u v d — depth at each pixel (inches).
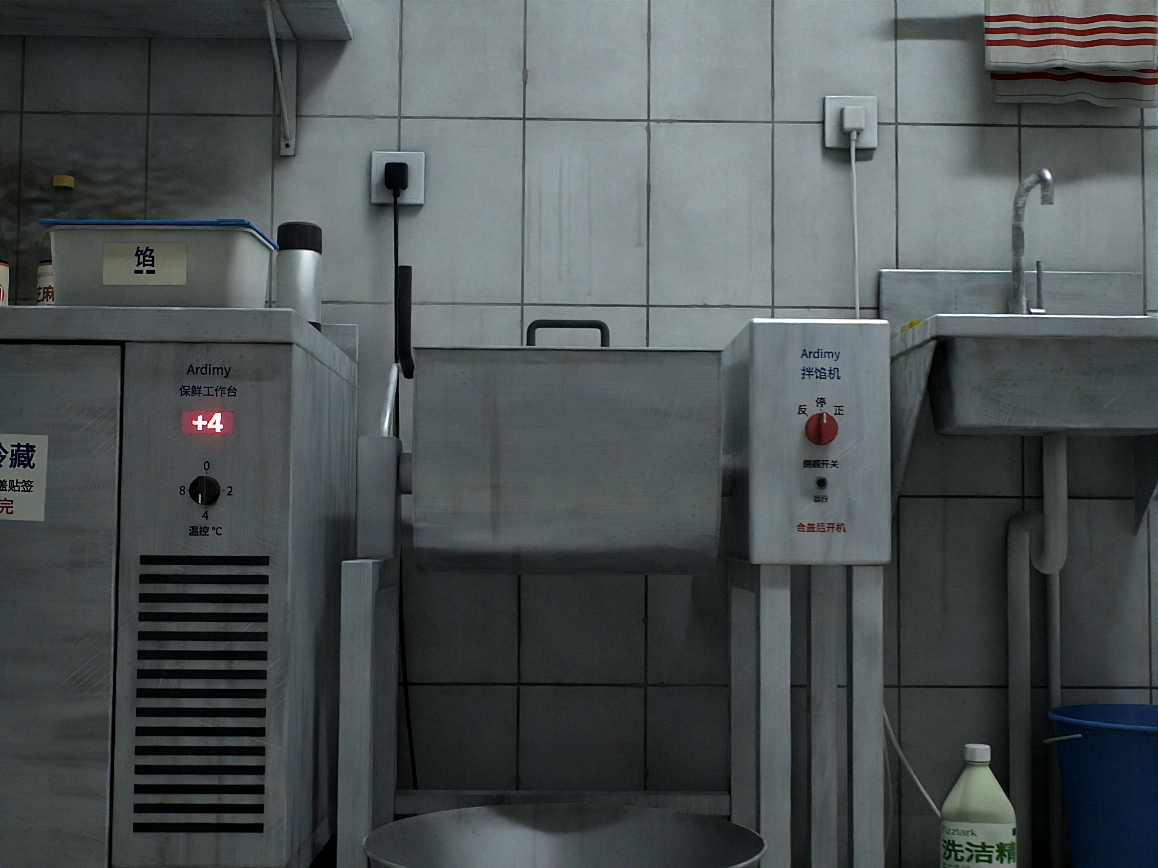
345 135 96.60
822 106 97.38
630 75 97.24
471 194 96.54
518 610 95.00
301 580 73.80
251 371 71.14
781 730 77.69
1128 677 95.56
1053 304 96.12
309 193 96.33
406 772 94.24
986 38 94.47
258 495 70.80
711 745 94.74
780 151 97.14
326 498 81.76
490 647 94.82
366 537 83.32
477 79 97.01
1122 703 95.45
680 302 96.41
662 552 81.78
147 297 72.04
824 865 89.77
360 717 77.27
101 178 96.10
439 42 97.10
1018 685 93.36
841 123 96.41
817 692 90.38
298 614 73.01
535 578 95.14
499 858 82.54
